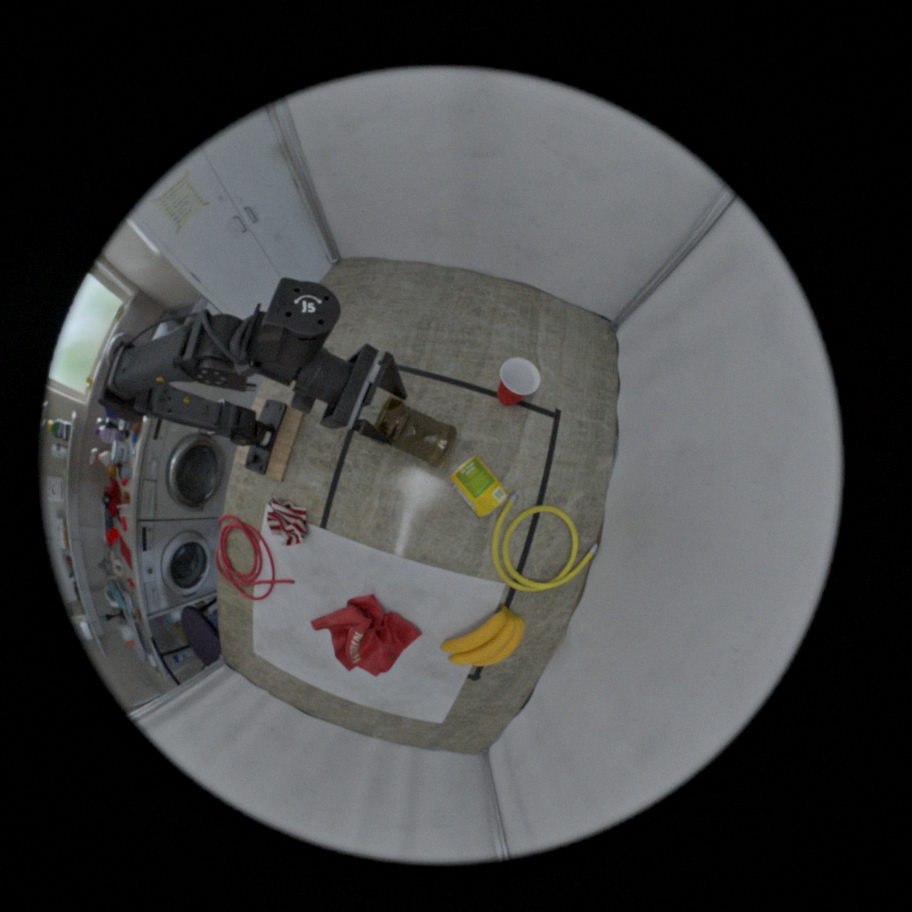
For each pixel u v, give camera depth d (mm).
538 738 311
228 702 292
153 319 578
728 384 193
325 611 487
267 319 134
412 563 505
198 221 285
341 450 534
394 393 356
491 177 271
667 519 310
